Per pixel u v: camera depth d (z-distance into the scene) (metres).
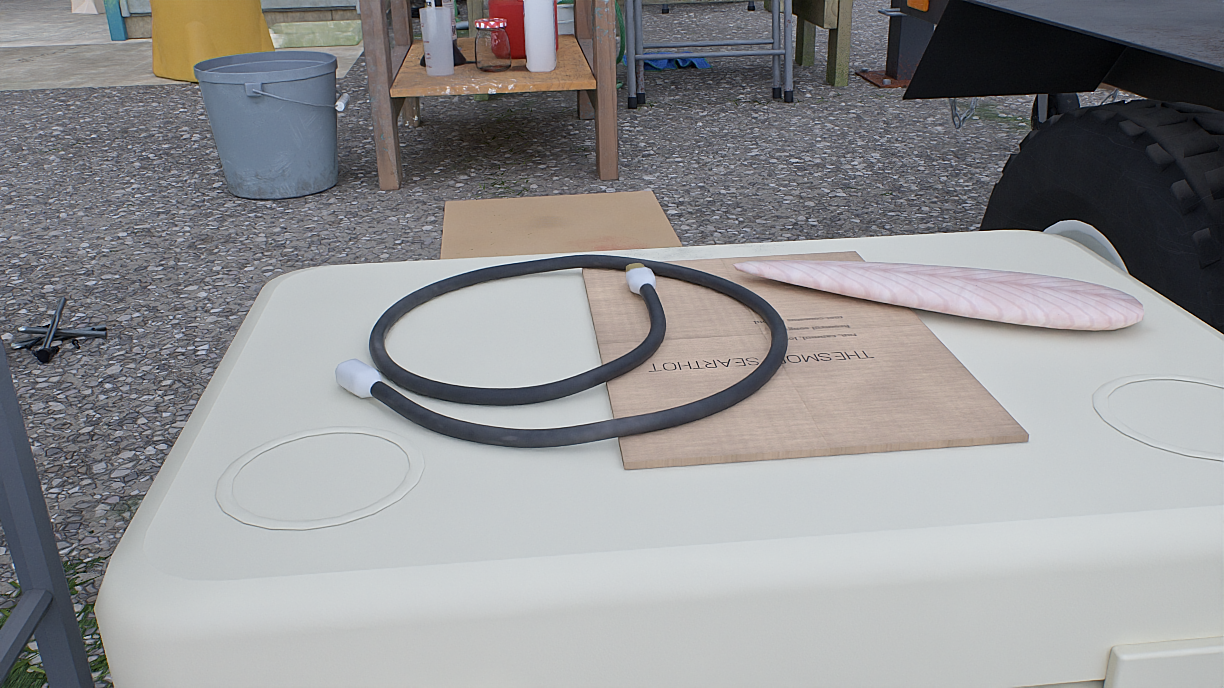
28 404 1.321
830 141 2.485
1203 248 0.712
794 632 0.388
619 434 0.450
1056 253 0.665
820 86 3.102
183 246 1.875
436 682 0.381
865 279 0.586
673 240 1.836
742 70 3.372
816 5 3.087
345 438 0.466
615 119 2.168
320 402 0.498
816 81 3.175
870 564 0.384
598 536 0.393
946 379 0.497
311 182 2.143
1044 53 1.054
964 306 0.557
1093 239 0.867
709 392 0.490
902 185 2.134
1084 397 0.486
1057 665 0.407
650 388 0.495
